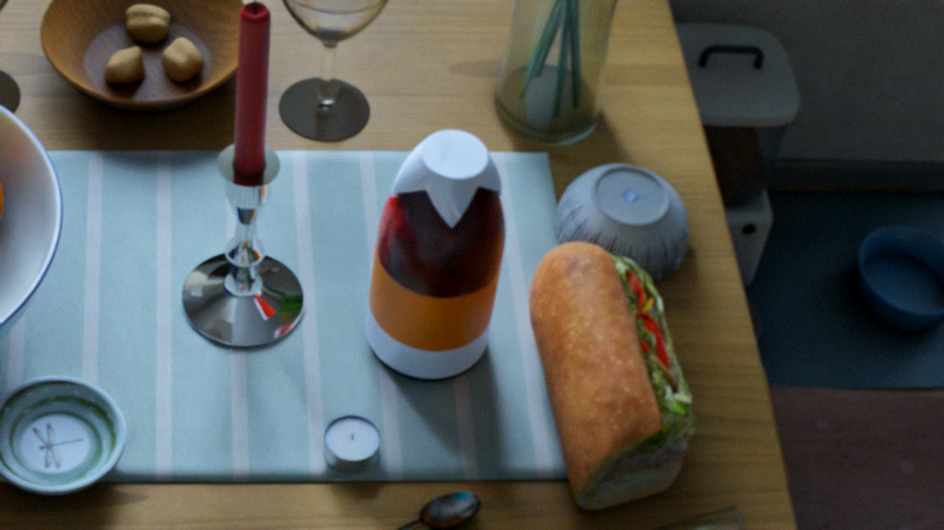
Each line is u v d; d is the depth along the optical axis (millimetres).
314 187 1464
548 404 1330
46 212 1351
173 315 1388
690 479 1288
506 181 1466
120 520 1279
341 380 1348
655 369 1259
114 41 1565
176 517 1279
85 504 1287
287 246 1428
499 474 1294
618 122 1508
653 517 1269
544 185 1463
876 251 2380
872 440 1662
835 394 1697
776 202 2461
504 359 1356
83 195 1463
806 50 2303
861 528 1602
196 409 1334
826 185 2475
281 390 1343
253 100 1228
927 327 2309
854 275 2378
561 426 1267
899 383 2265
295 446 1312
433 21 1585
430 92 1531
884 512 1612
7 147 1394
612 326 1266
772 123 2134
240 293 1374
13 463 1295
